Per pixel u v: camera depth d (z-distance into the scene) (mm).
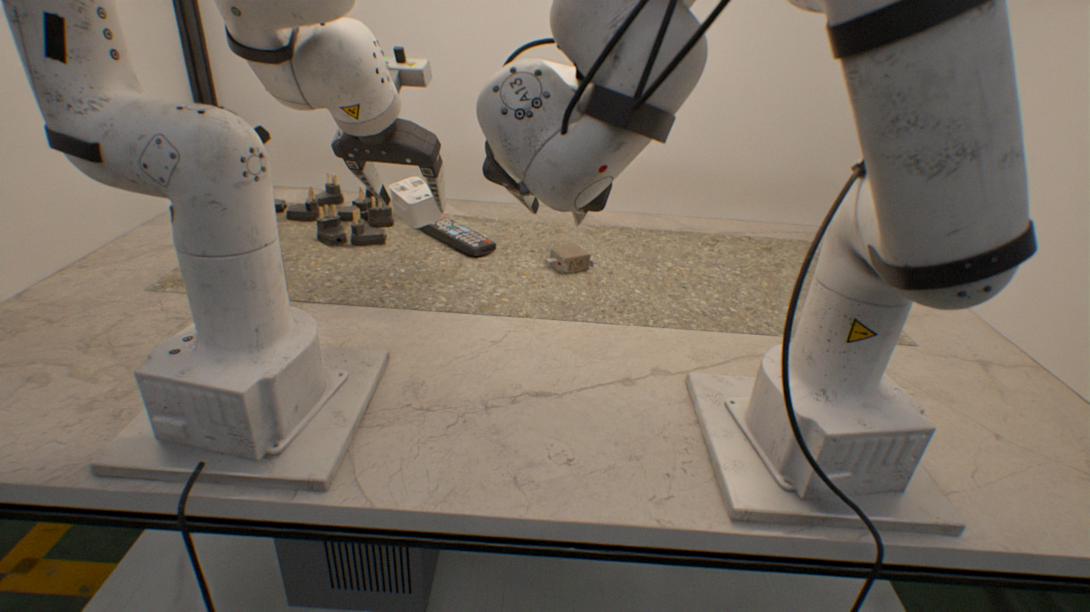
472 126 1131
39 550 1232
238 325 498
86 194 857
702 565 529
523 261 950
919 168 328
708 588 999
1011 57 306
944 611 1249
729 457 552
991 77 304
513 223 1101
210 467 498
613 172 447
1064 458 606
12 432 539
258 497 491
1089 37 734
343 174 1185
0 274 730
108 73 462
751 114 1106
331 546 849
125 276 817
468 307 803
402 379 650
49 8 421
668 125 425
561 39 428
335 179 1113
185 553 991
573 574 1006
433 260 931
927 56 300
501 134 444
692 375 669
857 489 516
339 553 856
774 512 497
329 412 570
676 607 964
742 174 1162
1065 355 735
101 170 457
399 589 893
